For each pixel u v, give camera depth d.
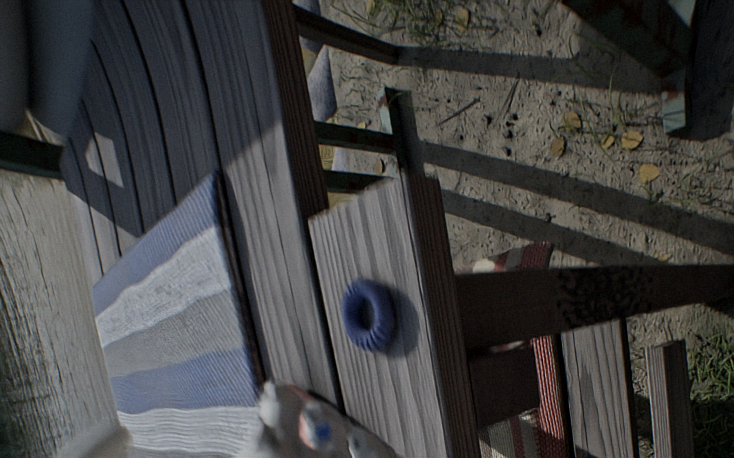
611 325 0.694
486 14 1.024
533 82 0.994
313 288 0.347
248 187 0.373
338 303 0.331
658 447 0.669
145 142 0.491
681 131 0.820
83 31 0.562
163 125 0.453
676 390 0.664
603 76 0.895
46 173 0.759
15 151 0.728
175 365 0.540
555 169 1.017
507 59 1.017
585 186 0.980
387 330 0.292
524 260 0.769
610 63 0.882
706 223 0.843
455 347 0.293
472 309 0.335
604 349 0.710
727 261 0.837
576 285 0.432
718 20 0.785
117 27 0.463
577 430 0.771
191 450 0.568
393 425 0.322
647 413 1.008
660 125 0.851
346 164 1.527
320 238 0.328
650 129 0.865
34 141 0.742
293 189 0.336
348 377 0.343
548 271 0.400
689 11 0.776
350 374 0.341
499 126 1.080
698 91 0.805
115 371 0.720
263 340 0.412
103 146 0.580
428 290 0.277
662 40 0.705
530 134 1.034
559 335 0.769
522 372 0.340
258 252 0.385
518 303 0.372
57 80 0.641
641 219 0.919
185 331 0.498
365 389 0.333
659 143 0.861
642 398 1.010
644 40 0.688
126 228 0.583
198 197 0.415
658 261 0.921
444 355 0.286
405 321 0.292
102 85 0.530
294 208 0.340
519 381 0.338
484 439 0.887
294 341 0.380
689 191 0.848
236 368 0.438
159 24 0.409
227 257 0.403
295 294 0.364
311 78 1.497
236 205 0.392
